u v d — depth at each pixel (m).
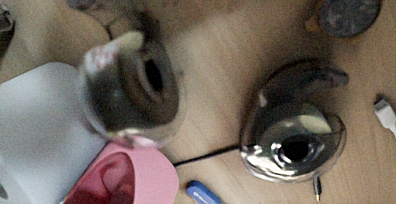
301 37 0.126
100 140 0.169
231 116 0.162
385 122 0.131
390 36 0.111
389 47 0.115
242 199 0.203
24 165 0.098
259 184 0.189
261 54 0.136
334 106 0.141
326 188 0.178
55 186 0.118
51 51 0.167
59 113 0.131
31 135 0.108
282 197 0.192
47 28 0.158
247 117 0.159
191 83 0.156
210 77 0.151
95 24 0.148
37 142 0.110
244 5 0.124
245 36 0.133
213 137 0.174
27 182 0.097
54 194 0.117
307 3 0.116
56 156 0.120
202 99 0.160
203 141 0.178
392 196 0.169
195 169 0.195
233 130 0.167
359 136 0.148
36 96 0.125
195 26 0.136
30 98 0.120
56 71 0.153
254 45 0.134
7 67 0.189
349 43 0.120
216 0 0.126
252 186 0.192
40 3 0.148
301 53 0.130
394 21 0.107
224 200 0.209
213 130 0.171
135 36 0.110
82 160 0.146
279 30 0.127
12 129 0.100
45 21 0.155
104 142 0.179
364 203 0.179
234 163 0.183
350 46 0.121
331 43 0.123
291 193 0.188
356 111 0.139
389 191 0.166
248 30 0.131
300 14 0.120
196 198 0.202
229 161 0.183
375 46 0.117
